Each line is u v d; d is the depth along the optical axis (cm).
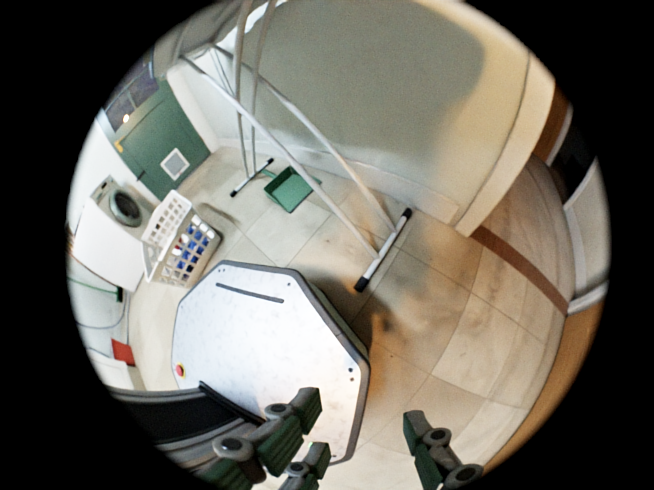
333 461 10.3
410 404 30.4
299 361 20.6
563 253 32.5
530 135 12.5
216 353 21.7
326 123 53.6
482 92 15.4
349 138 54.4
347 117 46.4
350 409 16.0
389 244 53.3
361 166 61.5
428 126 33.1
